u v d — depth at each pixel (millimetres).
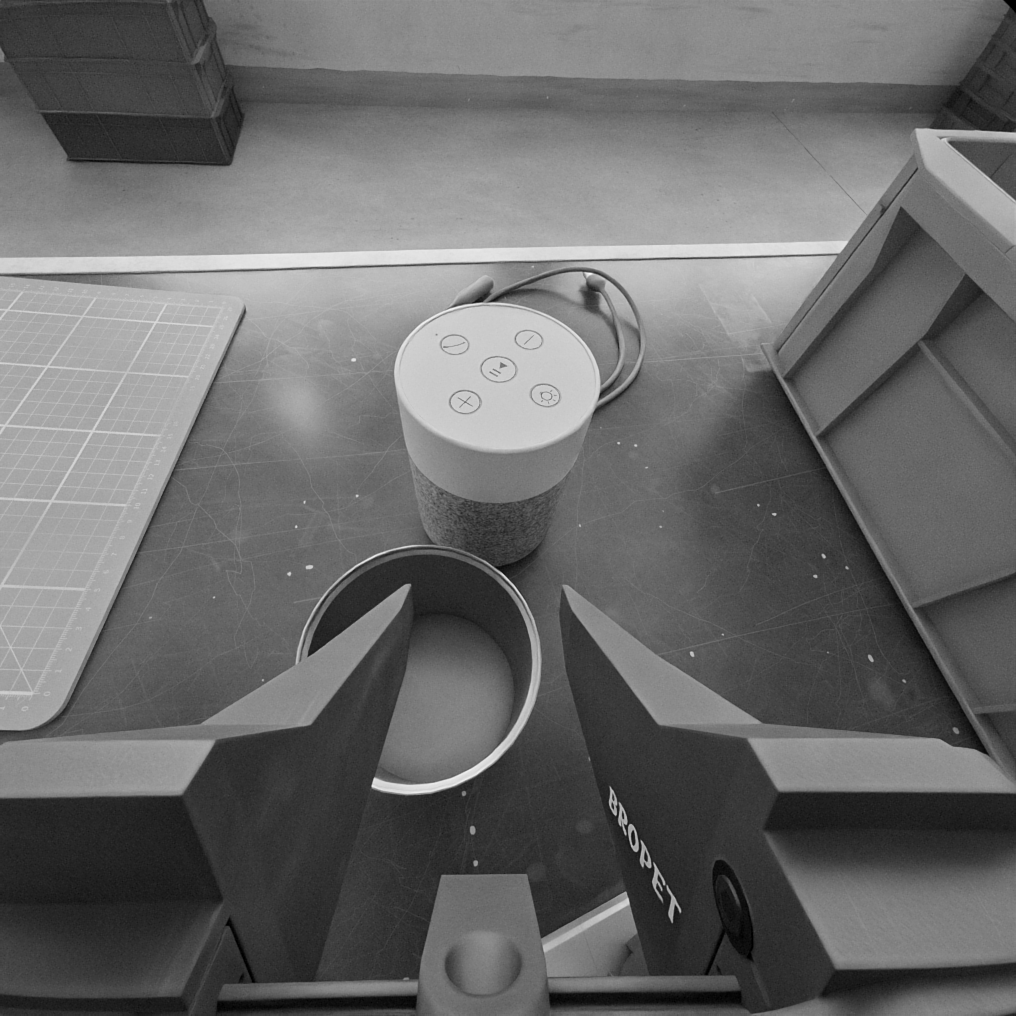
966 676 235
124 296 339
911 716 236
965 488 229
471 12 1925
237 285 358
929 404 242
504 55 2054
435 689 223
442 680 225
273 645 231
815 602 263
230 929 52
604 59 2119
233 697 218
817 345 308
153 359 312
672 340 362
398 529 267
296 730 64
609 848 200
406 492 279
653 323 370
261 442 289
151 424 286
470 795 206
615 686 85
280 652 229
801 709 234
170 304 339
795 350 328
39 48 1472
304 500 271
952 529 236
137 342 318
